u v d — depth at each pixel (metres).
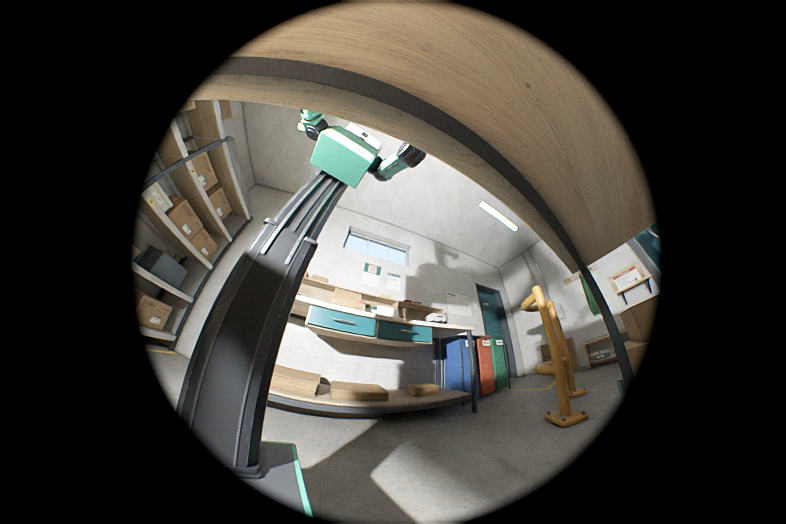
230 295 0.236
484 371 1.564
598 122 0.090
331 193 0.573
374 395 0.956
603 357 0.994
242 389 0.174
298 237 0.412
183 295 0.763
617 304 1.092
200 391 0.116
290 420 0.611
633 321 0.283
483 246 3.223
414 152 0.457
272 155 1.701
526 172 0.212
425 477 0.313
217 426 0.105
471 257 3.537
